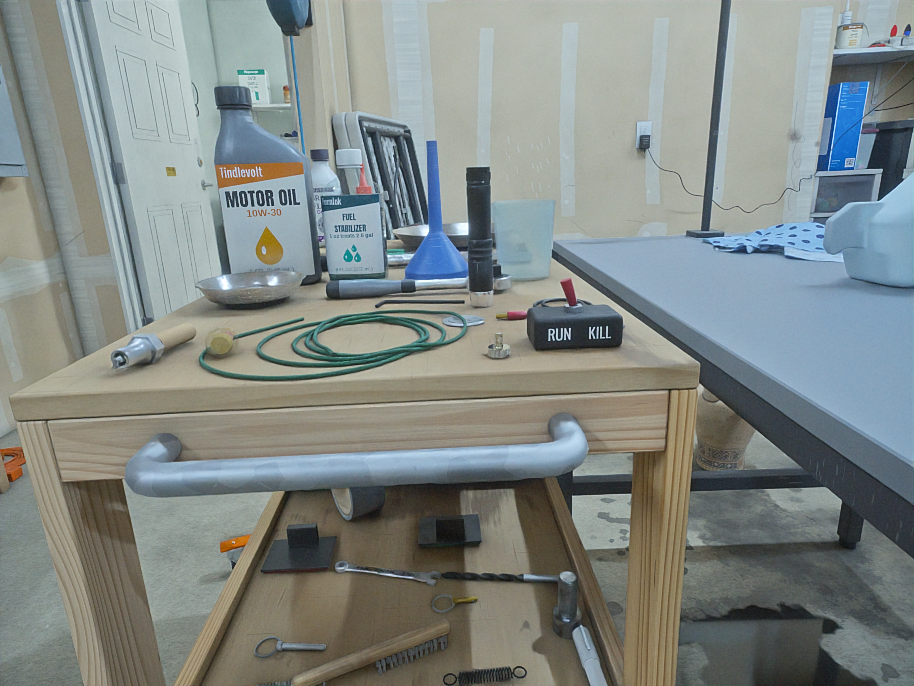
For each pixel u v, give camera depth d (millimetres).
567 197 2784
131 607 453
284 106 4677
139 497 1862
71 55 2545
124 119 2830
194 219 3512
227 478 321
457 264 672
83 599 402
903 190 691
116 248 2800
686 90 2670
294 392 366
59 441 369
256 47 4851
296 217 669
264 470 323
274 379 366
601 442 383
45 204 2688
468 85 2630
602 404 375
